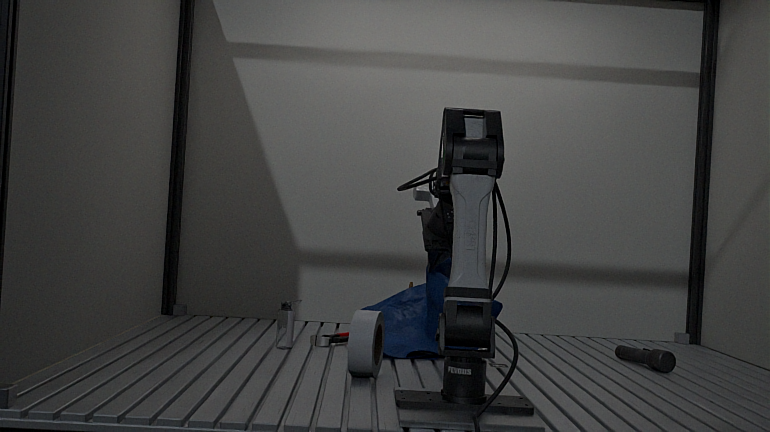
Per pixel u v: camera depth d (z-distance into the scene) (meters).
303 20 1.953
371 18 1.959
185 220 1.941
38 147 1.142
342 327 1.876
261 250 1.946
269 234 1.947
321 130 1.953
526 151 1.968
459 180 1.123
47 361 1.224
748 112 1.773
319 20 1.955
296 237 1.949
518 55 1.969
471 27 1.966
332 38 1.955
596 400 1.248
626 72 1.977
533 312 1.965
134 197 1.632
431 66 1.962
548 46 1.971
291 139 1.950
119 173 1.524
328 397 1.131
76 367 1.253
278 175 1.949
